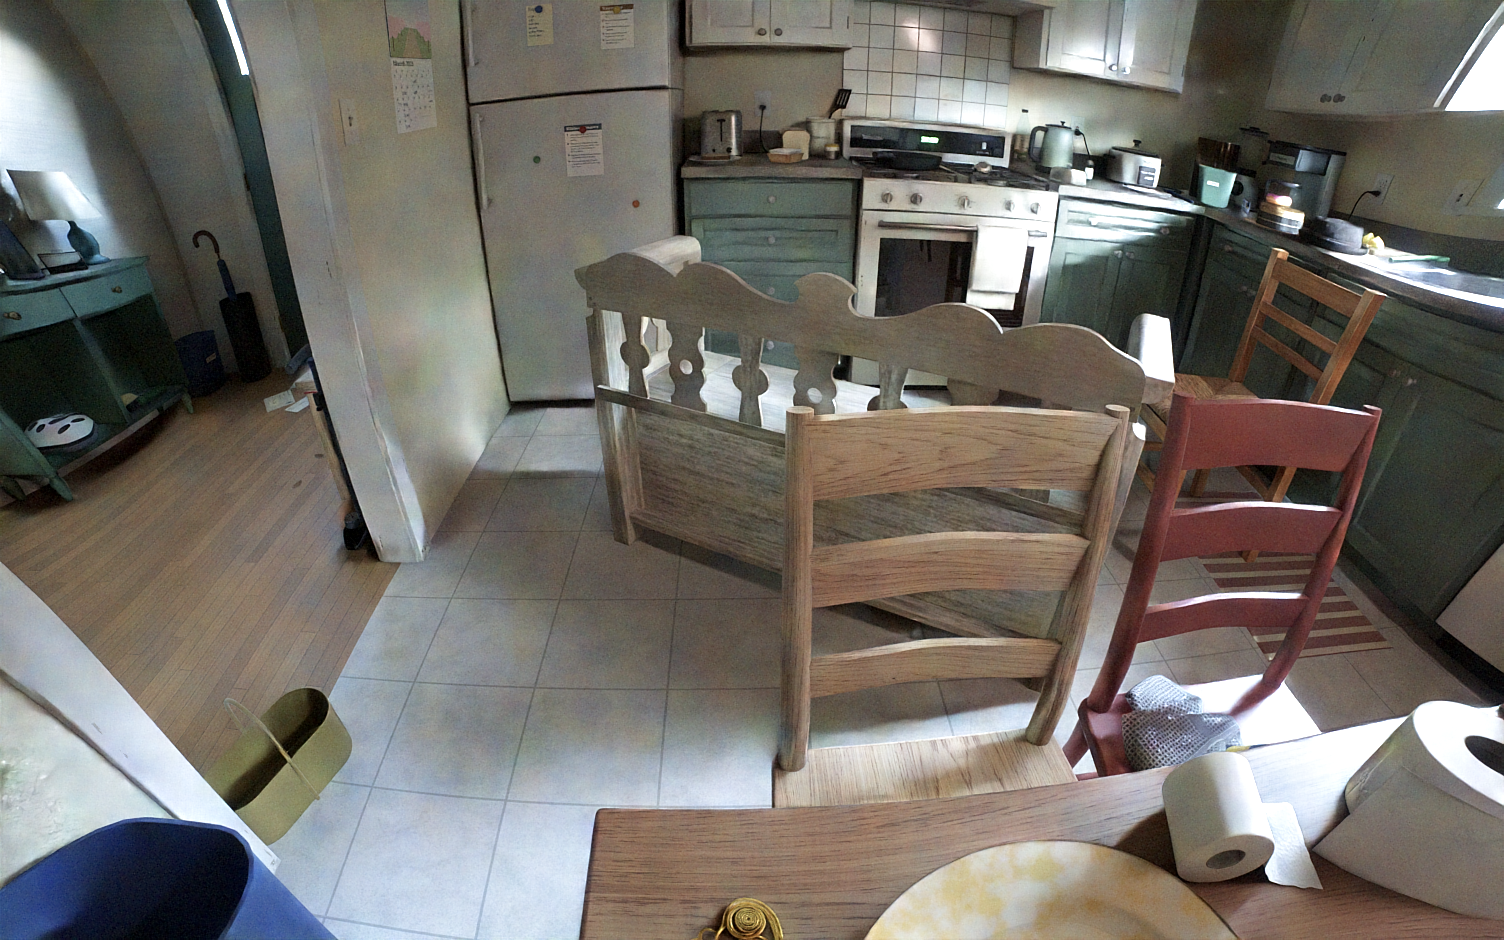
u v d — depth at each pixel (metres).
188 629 1.525
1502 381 1.271
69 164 2.242
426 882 1.044
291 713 1.249
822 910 0.382
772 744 1.362
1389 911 0.341
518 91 1.986
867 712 1.434
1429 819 0.330
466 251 2.147
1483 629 1.315
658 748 1.347
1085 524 0.702
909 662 0.769
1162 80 2.329
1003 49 2.545
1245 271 2.200
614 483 1.818
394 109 1.525
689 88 2.632
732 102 2.675
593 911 0.376
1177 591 1.752
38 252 2.138
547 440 2.447
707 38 2.260
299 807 1.112
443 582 1.765
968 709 1.435
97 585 1.648
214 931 0.792
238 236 2.780
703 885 0.396
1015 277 2.425
